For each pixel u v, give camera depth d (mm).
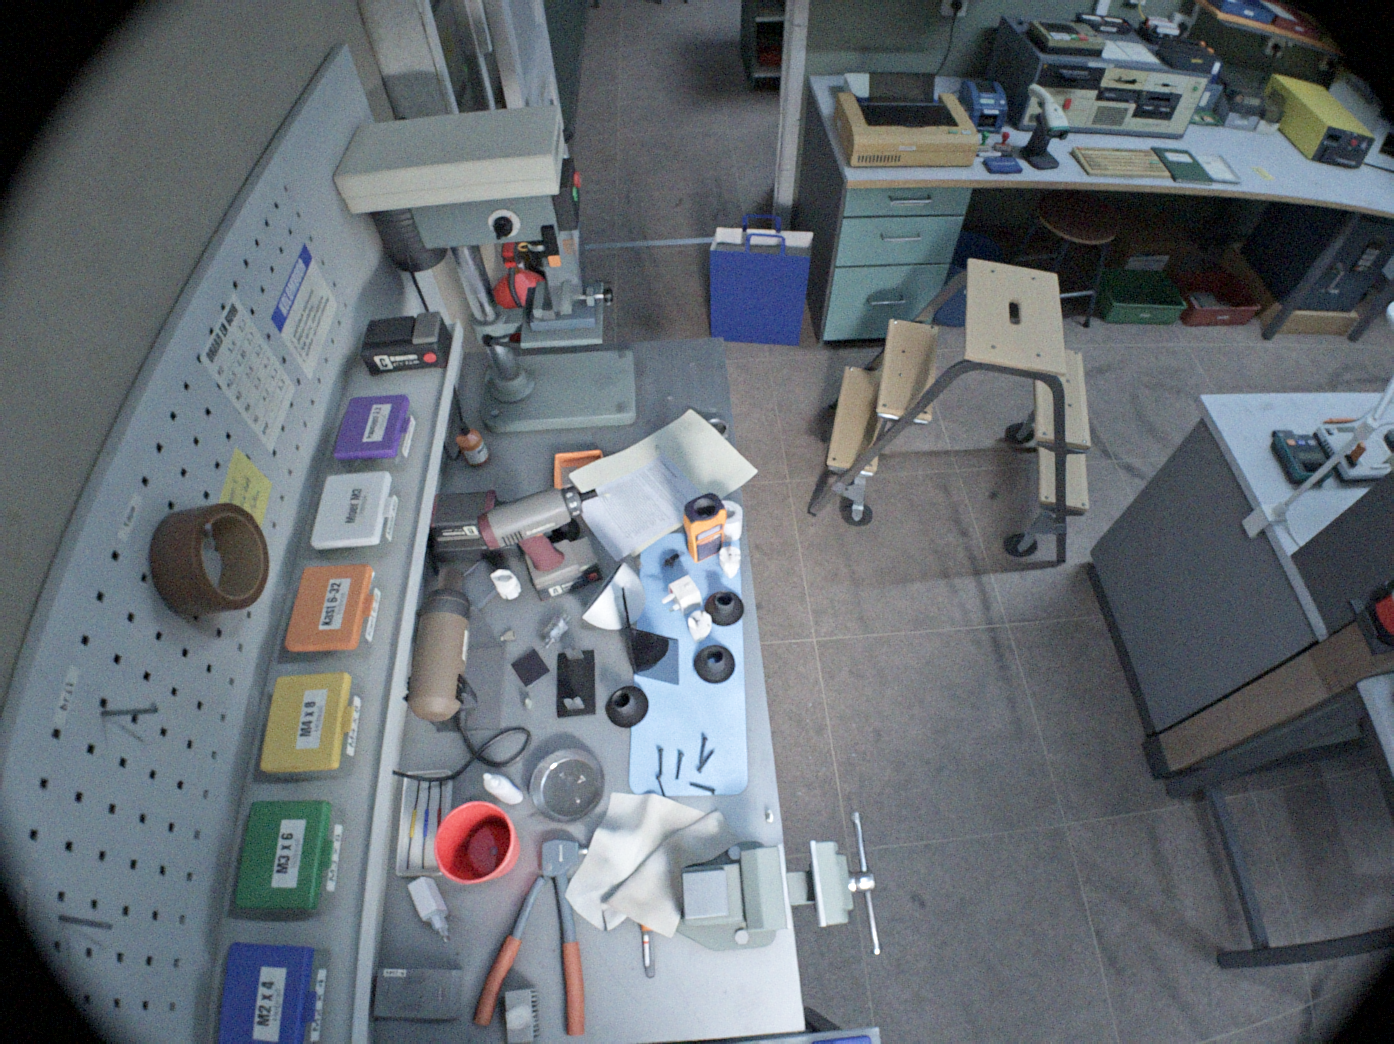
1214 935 1611
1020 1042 1508
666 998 871
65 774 436
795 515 2303
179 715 573
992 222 3041
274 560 749
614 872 945
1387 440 1500
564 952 883
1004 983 1580
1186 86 2086
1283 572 1365
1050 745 1893
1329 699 1268
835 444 2129
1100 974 1580
